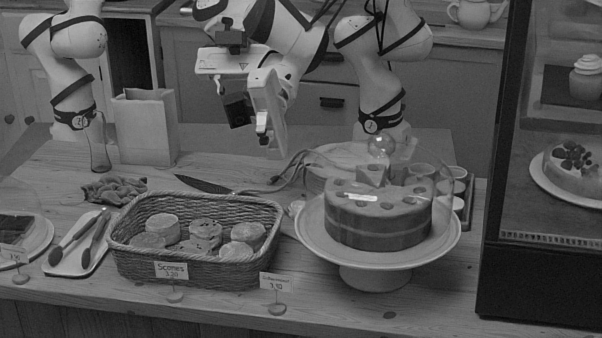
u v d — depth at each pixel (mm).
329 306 1555
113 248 1572
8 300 1655
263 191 1892
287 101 1723
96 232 1697
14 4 3114
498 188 1360
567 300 1469
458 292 1600
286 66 1717
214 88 3118
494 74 2897
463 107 2998
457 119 3030
